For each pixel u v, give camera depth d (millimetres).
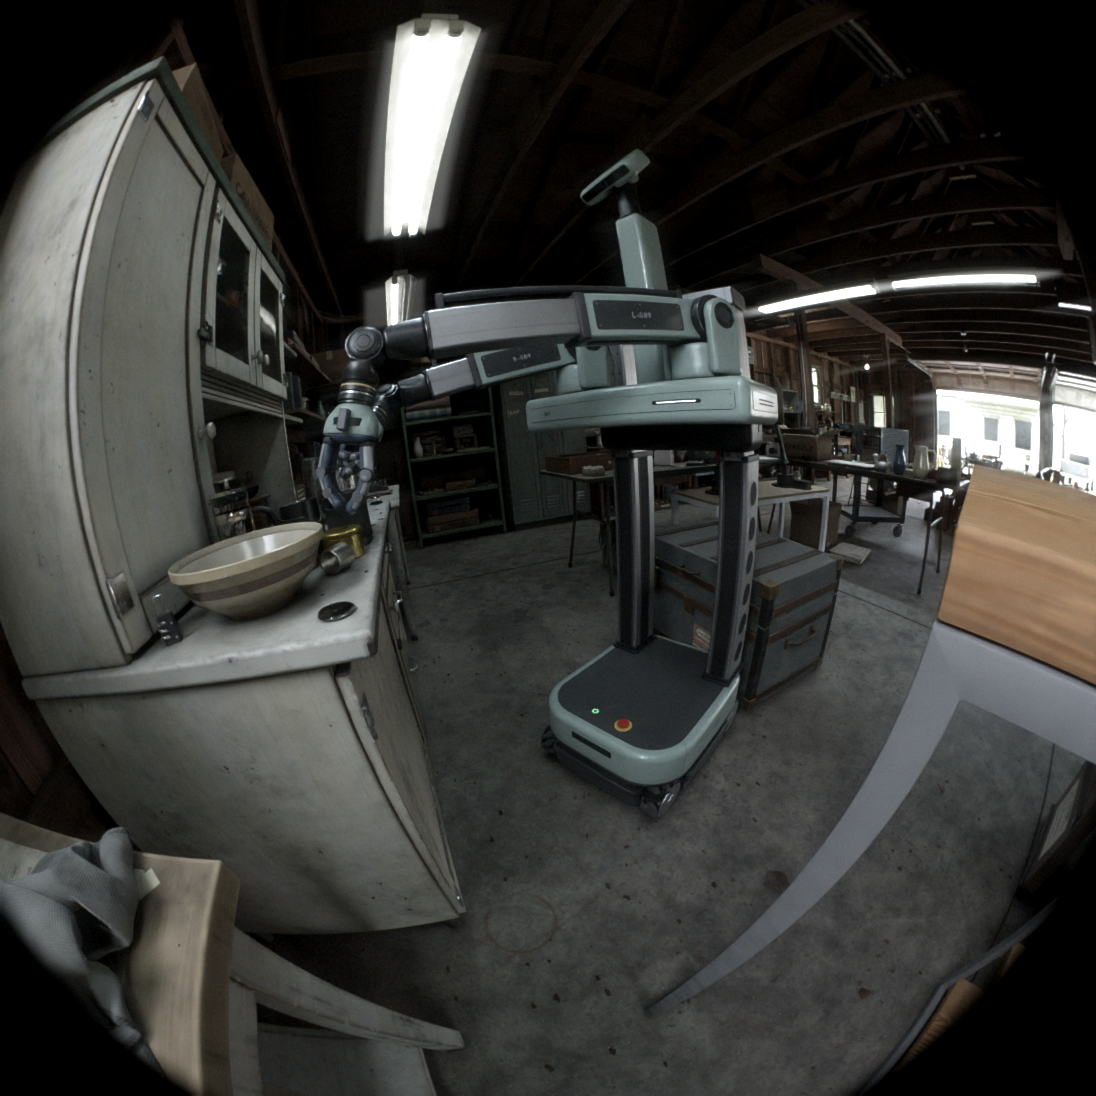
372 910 489
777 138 923
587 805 967
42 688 205
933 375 4448
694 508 4422
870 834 95
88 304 172
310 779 388
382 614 878
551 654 1807
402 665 1008
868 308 2979
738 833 758
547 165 2091
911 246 1321
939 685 77
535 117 1020
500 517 4612
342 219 2224
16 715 176
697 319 612
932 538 2451
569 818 929
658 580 1704
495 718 1399
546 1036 330
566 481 4180
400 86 487
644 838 822
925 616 1411
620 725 940
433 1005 399
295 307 2224
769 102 1151
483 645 1947
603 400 805
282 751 368
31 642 200
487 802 1010
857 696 1097
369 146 1582
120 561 283
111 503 271
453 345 539
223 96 411
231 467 1079
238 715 340
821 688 1212
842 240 1902
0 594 164
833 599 1231
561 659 1756
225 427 1036
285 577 392
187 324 428
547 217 2773
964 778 523
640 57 1008
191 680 302
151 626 328
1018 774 360
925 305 2190
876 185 1267
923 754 79
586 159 2074
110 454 272
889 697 1019
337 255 2627
